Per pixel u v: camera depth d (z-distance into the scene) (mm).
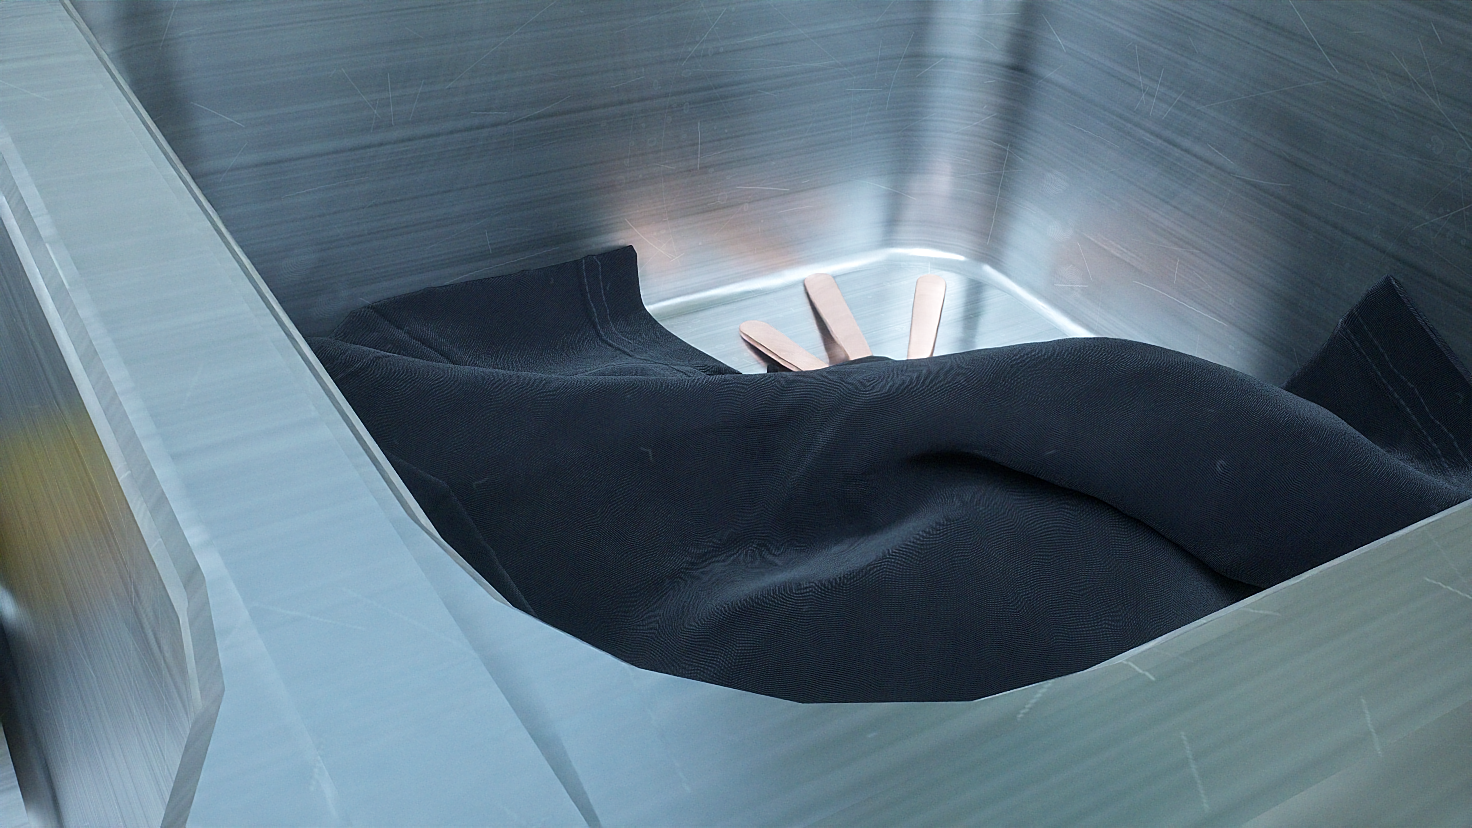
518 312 523
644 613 402
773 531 426
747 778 121
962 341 562
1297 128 473
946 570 382
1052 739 127
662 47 516
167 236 192
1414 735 130
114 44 414
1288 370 494
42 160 209
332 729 123
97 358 168
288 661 129
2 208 202
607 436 439
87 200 199
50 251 188
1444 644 141
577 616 400
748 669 366
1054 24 553
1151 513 399
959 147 593
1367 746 129
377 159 478
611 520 423
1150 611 391
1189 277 523
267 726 123
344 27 452
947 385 409
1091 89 545
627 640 394
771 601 381
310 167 467
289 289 482
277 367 168
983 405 402
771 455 436
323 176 470
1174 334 533
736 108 544
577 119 510
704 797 119
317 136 463
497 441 430
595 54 503
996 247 603
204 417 159
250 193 460
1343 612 144
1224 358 516
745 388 450
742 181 561
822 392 431
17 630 347
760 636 373
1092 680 134
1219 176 503
